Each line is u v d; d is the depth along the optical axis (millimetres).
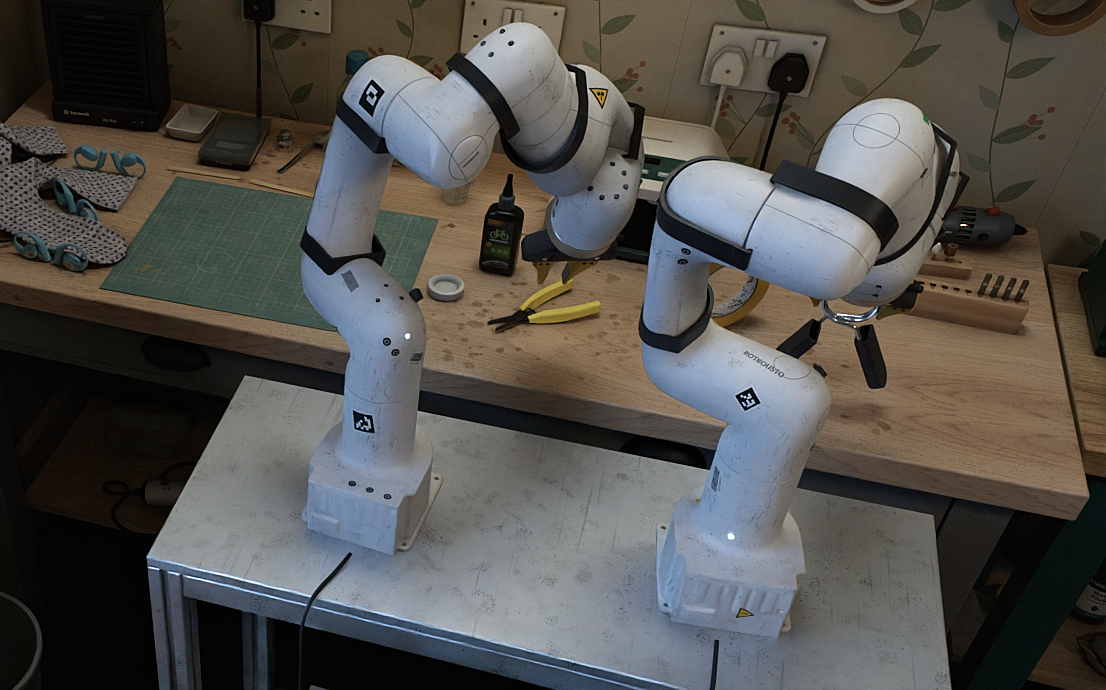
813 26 1765
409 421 1335
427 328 1625
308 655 2236
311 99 2058
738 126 1879
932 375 1562
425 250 1757
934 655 1291
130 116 1983
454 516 1425
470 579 1354
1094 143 1763
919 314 1647
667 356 1207
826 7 1746
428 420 1548
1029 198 1830
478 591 1342
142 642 2254
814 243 1010
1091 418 1582
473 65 1136
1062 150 1779
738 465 1225
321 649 2246
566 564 1373
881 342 1610
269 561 1370
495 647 1297
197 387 1769
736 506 1251
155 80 1951
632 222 1798
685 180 1070
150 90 1963
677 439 1521
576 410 1538
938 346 1604
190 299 1664
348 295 1274
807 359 1584
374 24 1946
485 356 1583
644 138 1771
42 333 1794
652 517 1428
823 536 1410
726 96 1857
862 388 1543
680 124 1802
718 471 1254
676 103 1884
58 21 1919
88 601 2323
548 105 1163
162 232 1782
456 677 2205
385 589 1342
